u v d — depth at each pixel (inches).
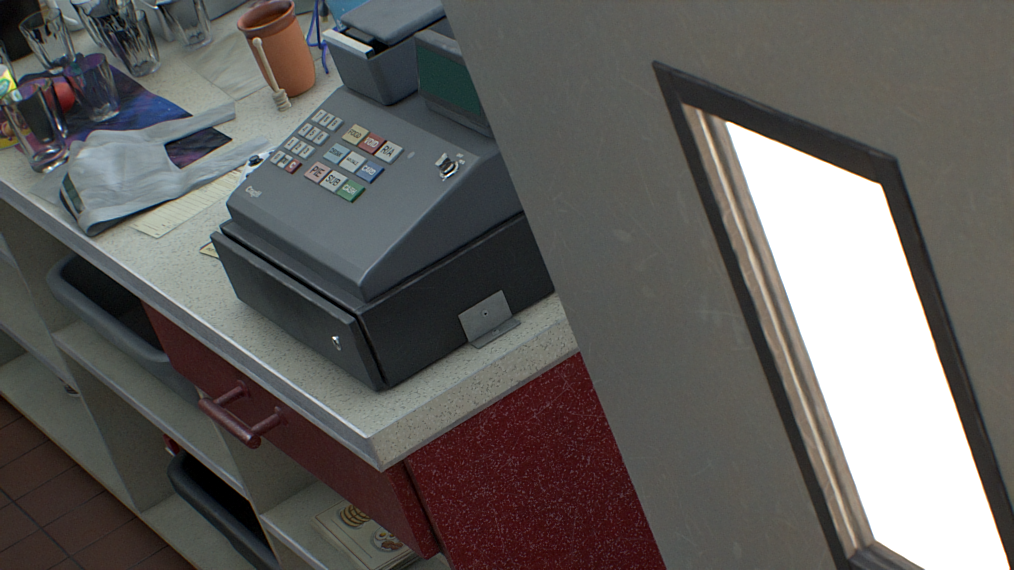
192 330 150.79
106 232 161.53
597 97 77.04
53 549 211.79
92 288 190.53
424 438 133.31
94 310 181.59
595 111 77.67
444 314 135.02
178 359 159.53
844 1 62.22
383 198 136.73
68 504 216.77
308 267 138.71
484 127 135.18
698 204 74.86
